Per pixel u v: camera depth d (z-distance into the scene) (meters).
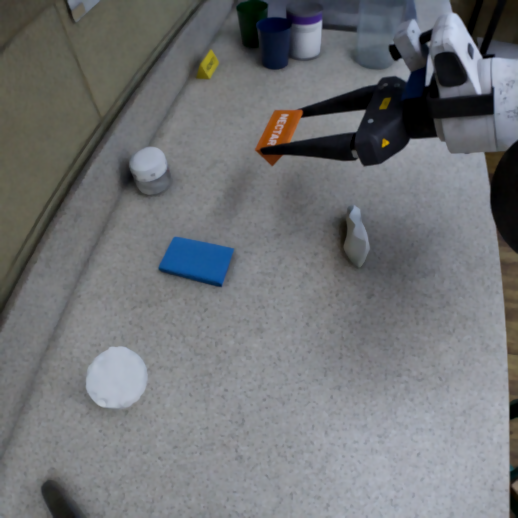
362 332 0.507
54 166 0.500
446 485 0.401
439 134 0.353
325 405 0.461
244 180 0.657
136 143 0.672
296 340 0.507
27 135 0.437
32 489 0.417
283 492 0.411
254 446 0.440
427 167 0.655
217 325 0.524
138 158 0.614
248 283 0.555
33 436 0.452
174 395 0.477
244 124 0.734
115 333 0.524
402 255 0.565
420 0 1.020
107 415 0.465
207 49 0.898
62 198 0.531
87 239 0.578
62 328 0.531
